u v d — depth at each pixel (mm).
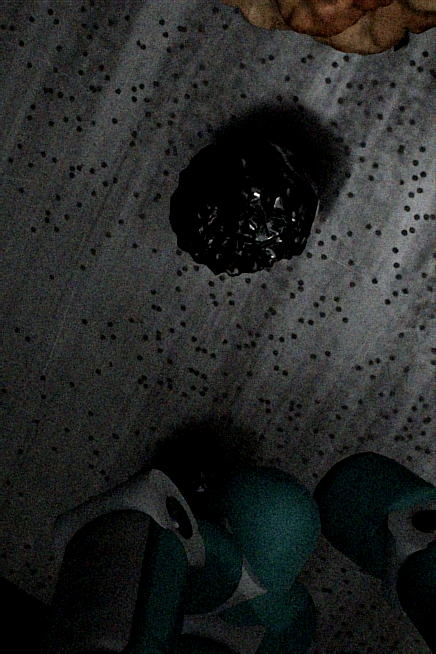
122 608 177
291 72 327
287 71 327
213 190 317
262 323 352
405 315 339
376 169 328
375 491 246
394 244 334
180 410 369
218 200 316
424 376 343
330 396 354
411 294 337
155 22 333
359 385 350
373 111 324
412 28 303
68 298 368
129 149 347
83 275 364
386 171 328
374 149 327
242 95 332
